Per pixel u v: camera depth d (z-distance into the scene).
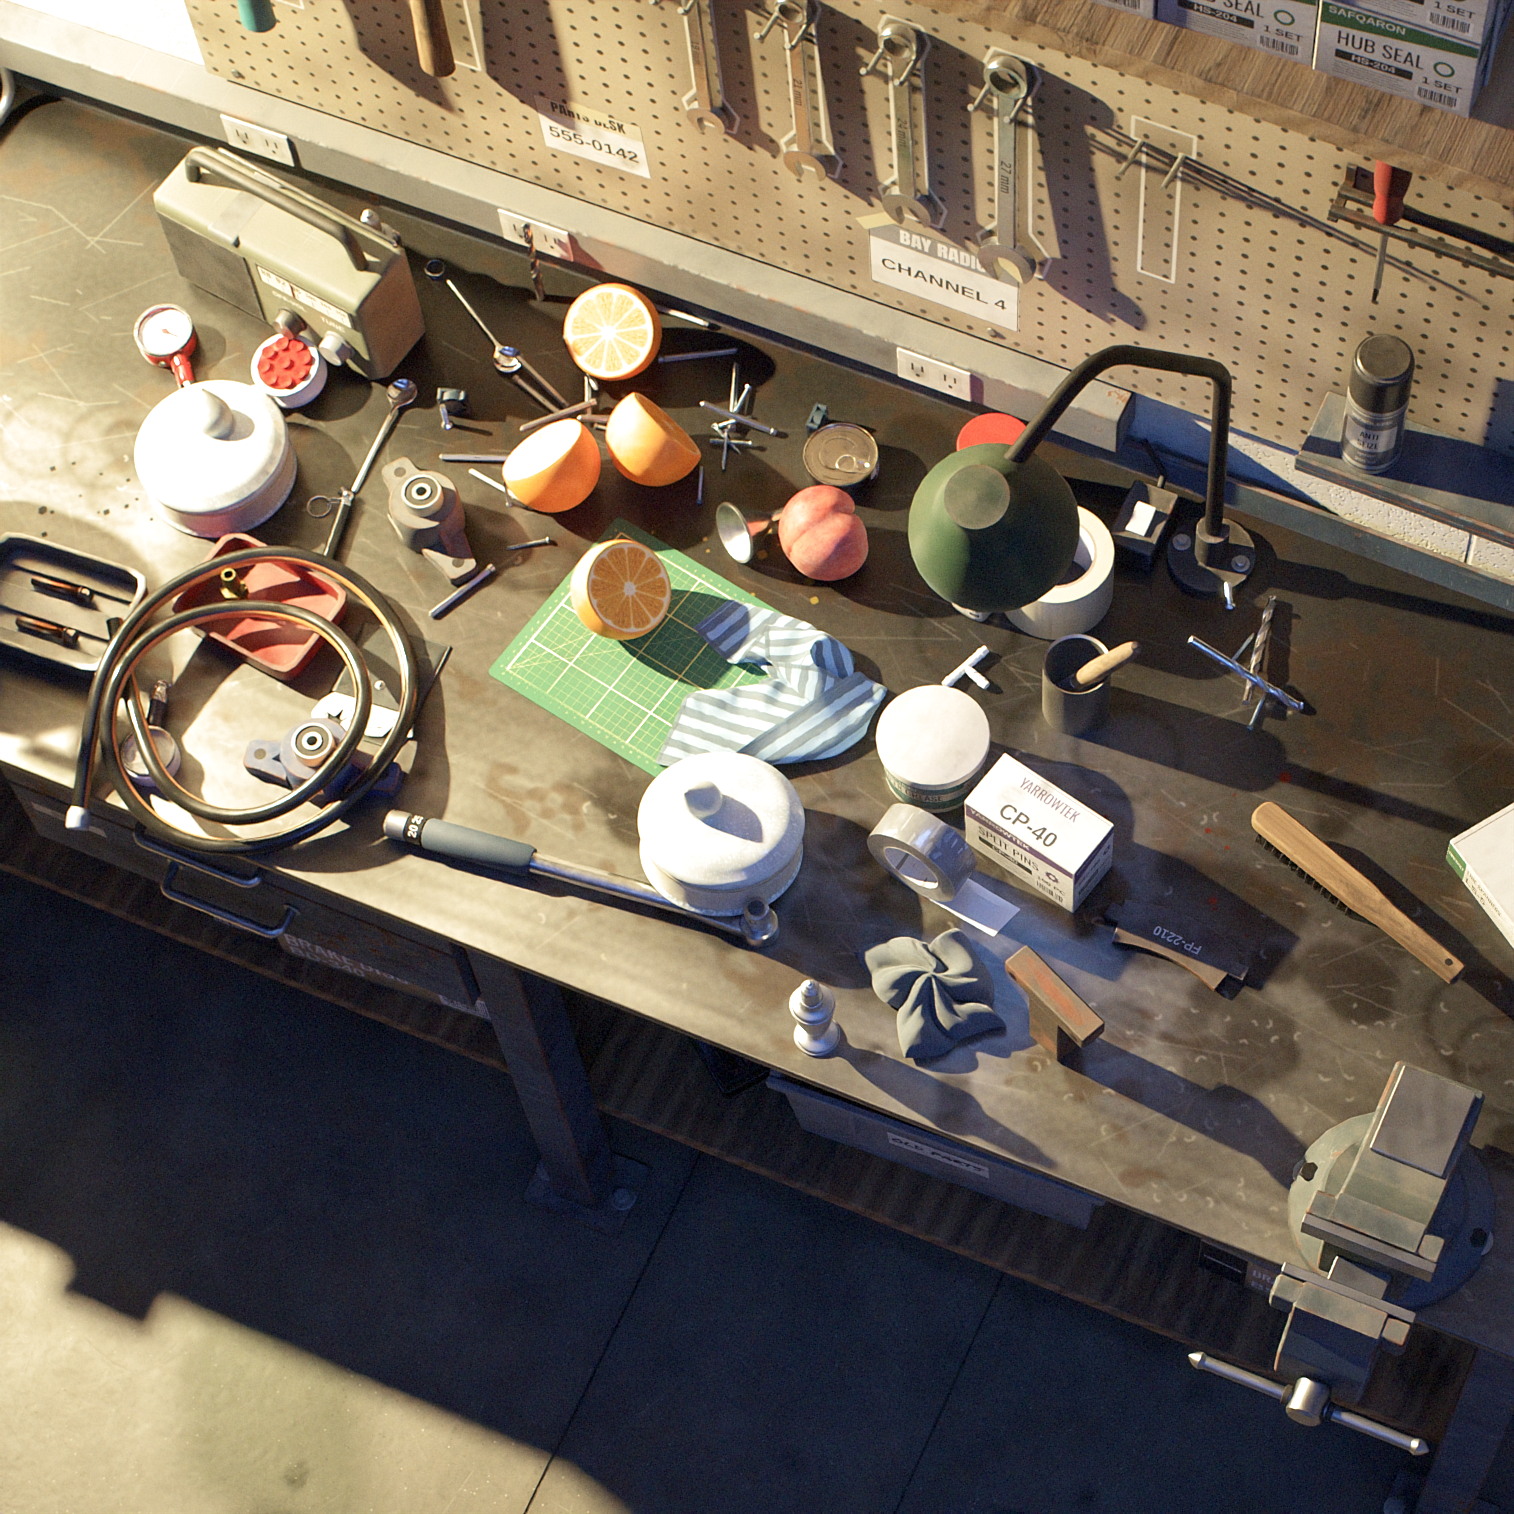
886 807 3.470
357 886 3.432
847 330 3.528
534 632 3.531
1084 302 3.370
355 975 4.126
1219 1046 3.387
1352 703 3.520
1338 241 3.120
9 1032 4.342
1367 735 3.507
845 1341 4.220
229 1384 4.187
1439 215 3.027
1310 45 2.577
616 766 3.482
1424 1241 3.136
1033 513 2.978
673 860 3.351
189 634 3.528
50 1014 4.352
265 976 4.374
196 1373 4.191
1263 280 3.220
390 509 3.526
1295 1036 3.392
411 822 3.424
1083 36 2.607
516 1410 4.183
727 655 3.521
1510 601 3.543
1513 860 3.417
